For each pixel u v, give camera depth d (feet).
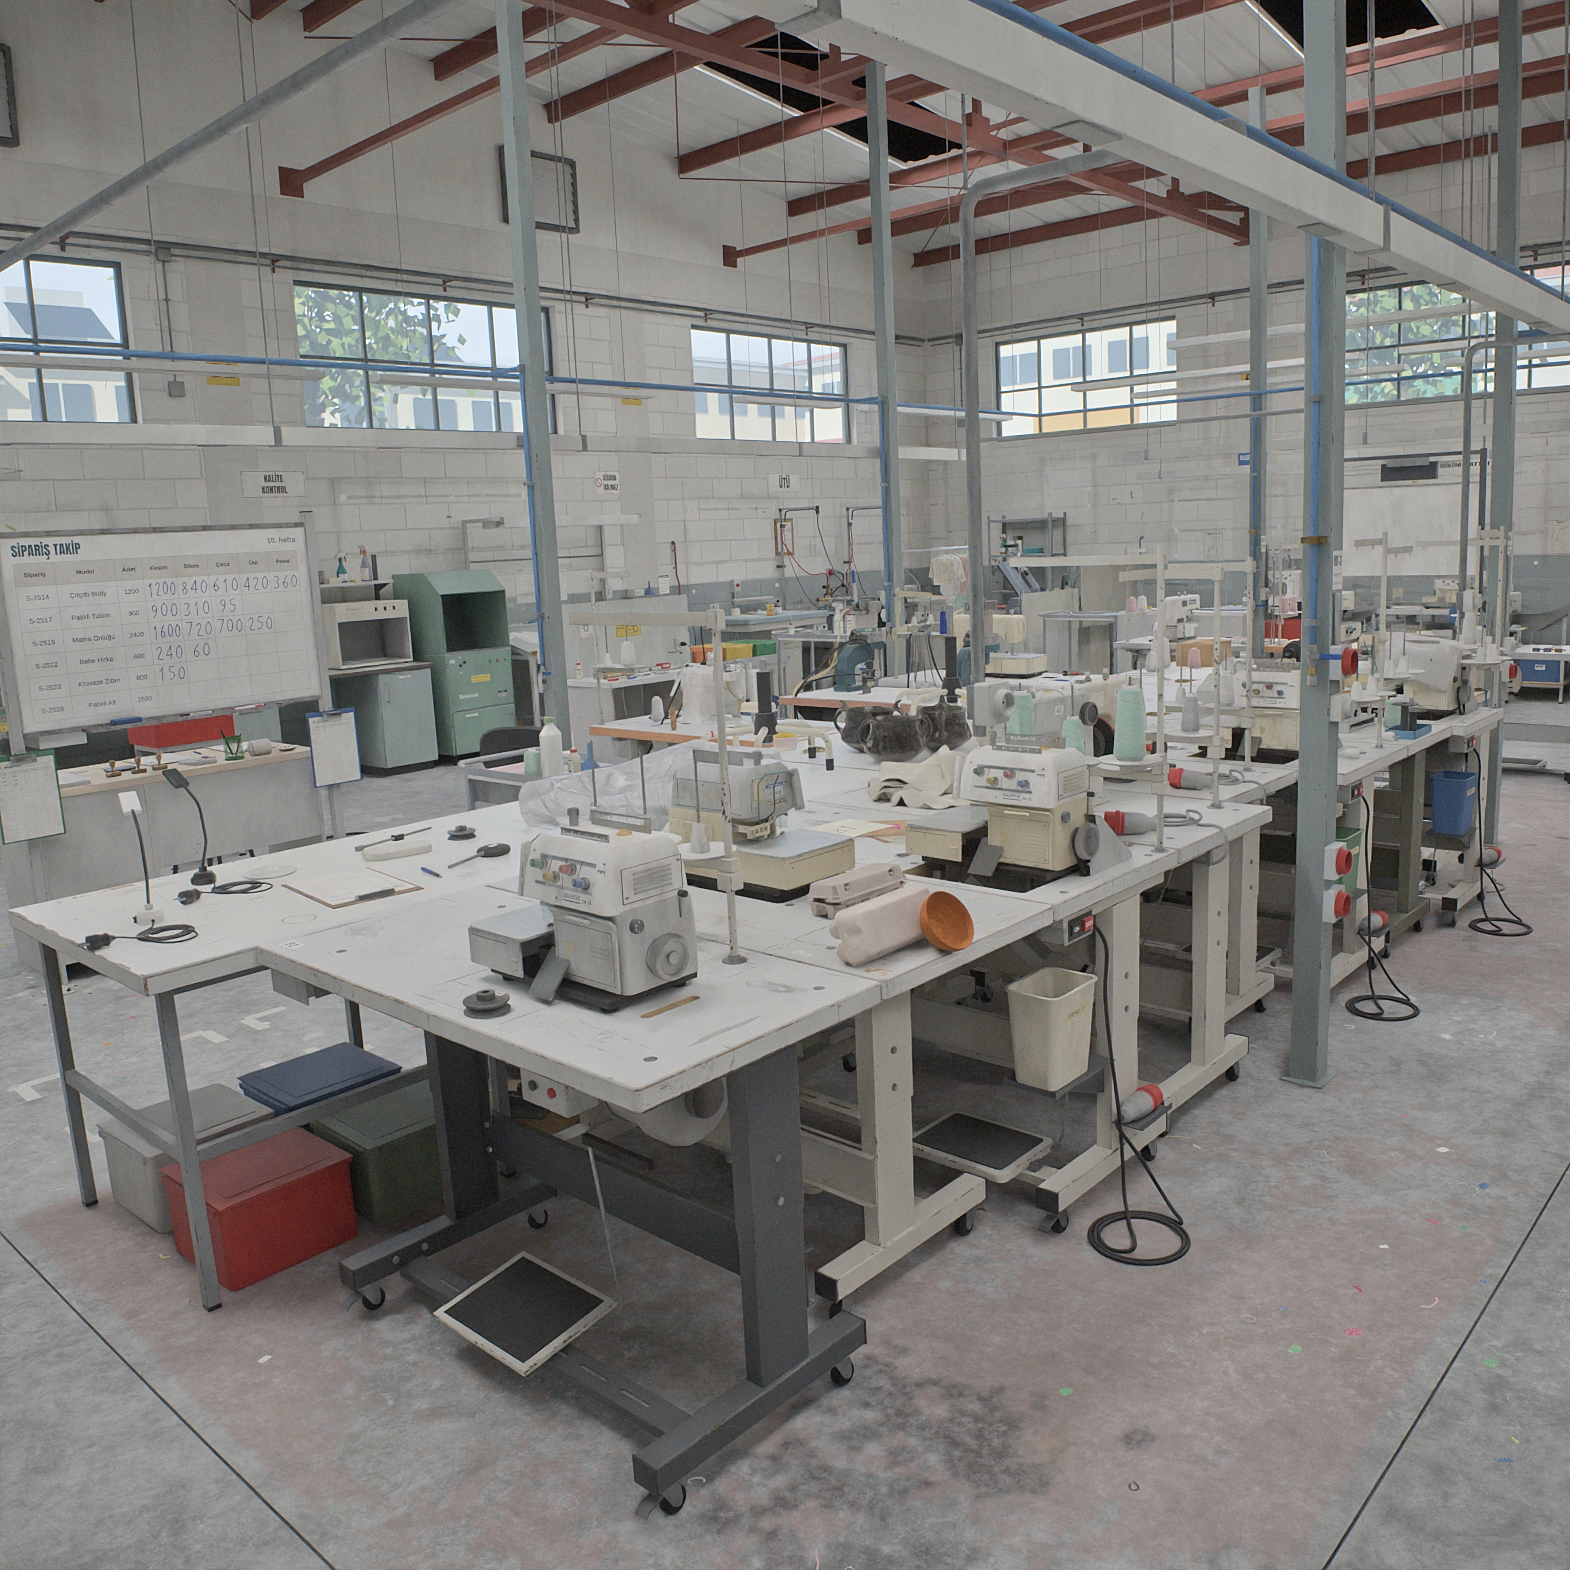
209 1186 9.346
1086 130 4.912
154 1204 9.986
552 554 18.851
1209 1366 7.882
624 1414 7.352
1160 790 10.034
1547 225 34.526
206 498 29.567
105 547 16.097
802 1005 7.156
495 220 34.581
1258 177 5.965
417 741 31.677
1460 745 15.718
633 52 32.167
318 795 18.740
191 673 17.055
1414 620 37.806
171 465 28.906
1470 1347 7.880
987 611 21.100
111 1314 8.920
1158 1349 8.084
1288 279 39.504
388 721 31.040
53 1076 13.315
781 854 9.182
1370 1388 7.568
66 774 16.963
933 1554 6.496
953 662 17.582
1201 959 11.204
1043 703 11.414
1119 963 9.714
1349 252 38.144
